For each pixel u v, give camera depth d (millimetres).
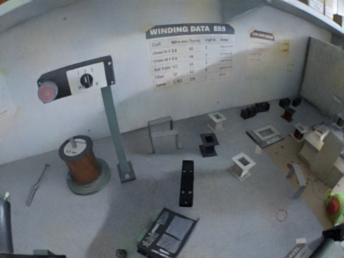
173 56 526
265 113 698
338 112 591
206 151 524
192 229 325
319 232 286
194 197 422
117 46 454
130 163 497
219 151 540
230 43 555
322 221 306
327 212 309
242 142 566
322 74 631
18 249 265
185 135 603
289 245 286
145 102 588
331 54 533
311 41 620
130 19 419
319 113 701
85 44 417
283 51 644
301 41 642
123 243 330
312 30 619
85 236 335
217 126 609
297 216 340
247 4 367
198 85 617
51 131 520
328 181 385
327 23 351
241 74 648
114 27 418
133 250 318
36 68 393
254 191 420
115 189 444
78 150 398
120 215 385
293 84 792
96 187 432
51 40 369
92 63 284
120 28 426
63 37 379
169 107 630
